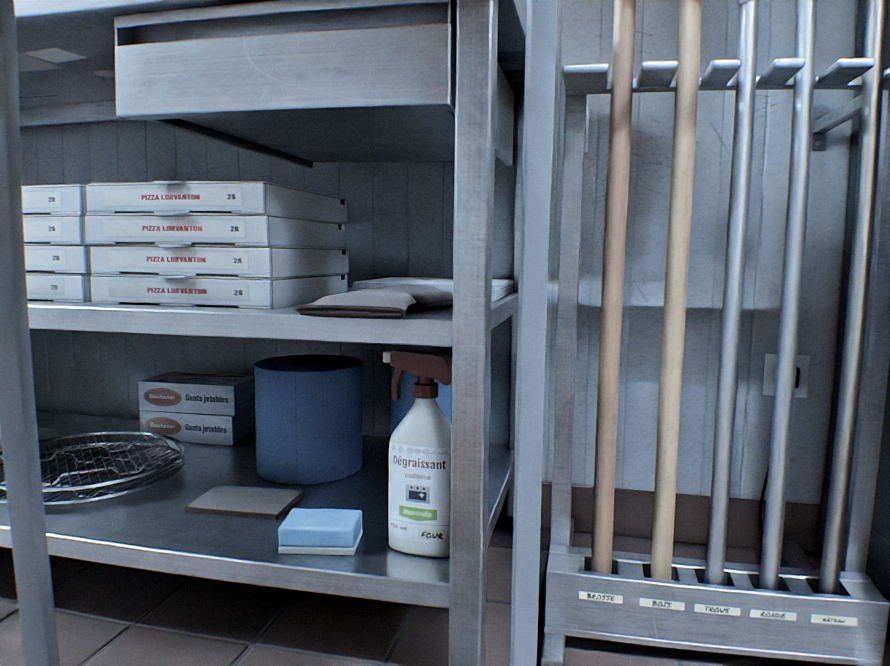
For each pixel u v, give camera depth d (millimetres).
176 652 954
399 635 1015
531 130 594
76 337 1592
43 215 915
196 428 1363
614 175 903
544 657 911
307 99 754
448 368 850
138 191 874
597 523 962
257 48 759
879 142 839
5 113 556
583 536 1374
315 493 1094
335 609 1083
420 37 720
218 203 848
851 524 951
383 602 1106
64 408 1625
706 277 1285
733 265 888
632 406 1344
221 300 866
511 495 1356
